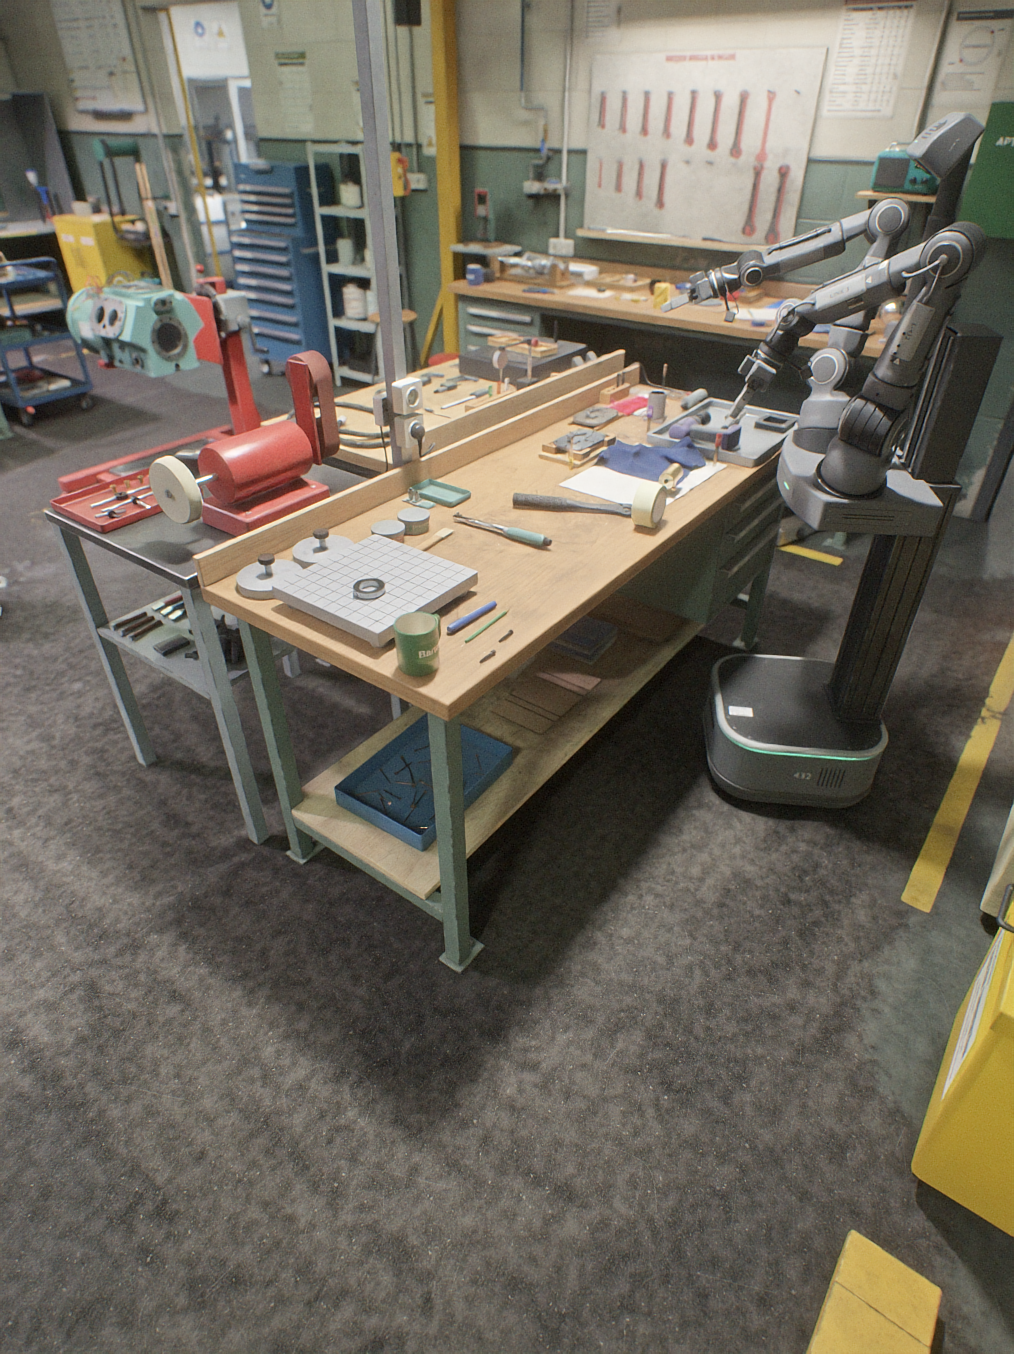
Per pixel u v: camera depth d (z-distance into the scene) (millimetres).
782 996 1870
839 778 2244
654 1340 1350
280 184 5213
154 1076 1713
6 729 2656
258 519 1859
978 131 1489
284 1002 1854
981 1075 1264
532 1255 1449
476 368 2826
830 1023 1815
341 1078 1710
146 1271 1427
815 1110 1658
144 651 2109
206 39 8016
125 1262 1438
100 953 1959
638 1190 1536
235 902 2085
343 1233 1476
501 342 2903
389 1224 1488
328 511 1910
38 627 3171
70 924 2028
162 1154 1586
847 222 1878
